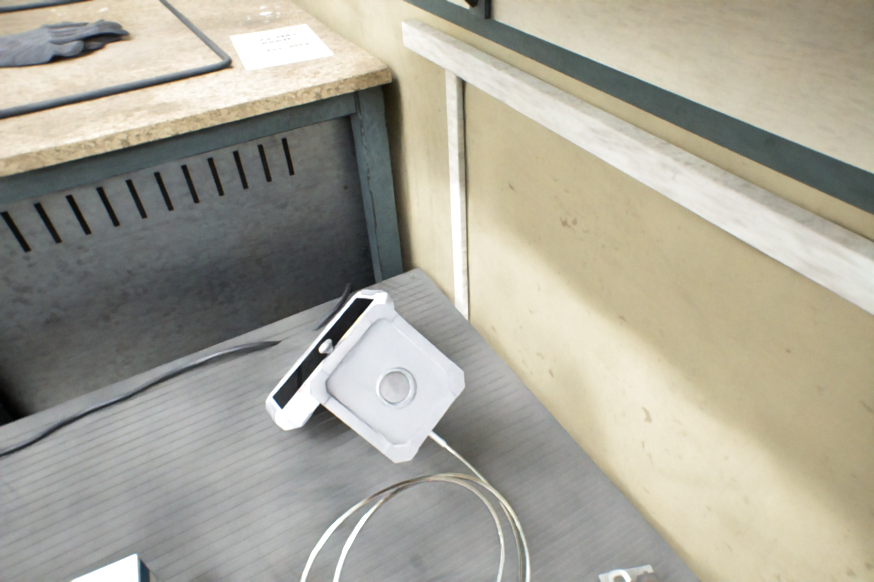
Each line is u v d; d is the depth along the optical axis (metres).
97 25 0.774
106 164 0.577
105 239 0.665
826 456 0.337
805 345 0.323
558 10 0.404
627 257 0.431
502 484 0.546
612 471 0.560
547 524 0.513
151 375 0.672
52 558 0.509
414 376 0.417
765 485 0.388
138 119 0.574
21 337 0.678
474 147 0.578
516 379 0.644
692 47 0.321
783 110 0.288
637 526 0.509
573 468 0.555
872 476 0.316
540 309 0.575
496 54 0.489
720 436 0.410
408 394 0.420
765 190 0.308
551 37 0.420
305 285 0.844
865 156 0.263
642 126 0.373
